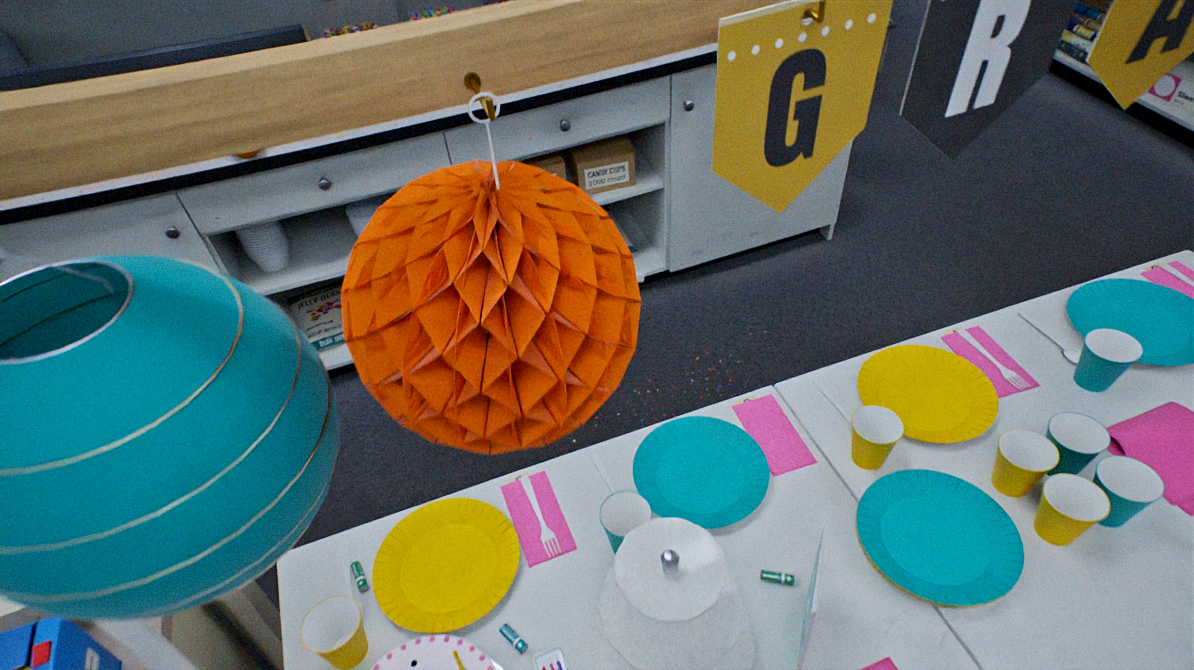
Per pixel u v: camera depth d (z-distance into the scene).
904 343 1.528
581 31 0.465
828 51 0.517
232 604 1.268
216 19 2.229
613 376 0.532
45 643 0.902
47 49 2.159
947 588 1.172
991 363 1.476
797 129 0.551
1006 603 1.169
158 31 2.206
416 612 1.207
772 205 0.592
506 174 0.500
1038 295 2.633
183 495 0.438
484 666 1.049
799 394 1.457
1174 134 3.156
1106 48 0.605
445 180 0.499
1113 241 2.788
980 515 1.249
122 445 0.420
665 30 0.484
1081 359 1.403
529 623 1.189
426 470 2.304
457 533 1.302
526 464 2.294
